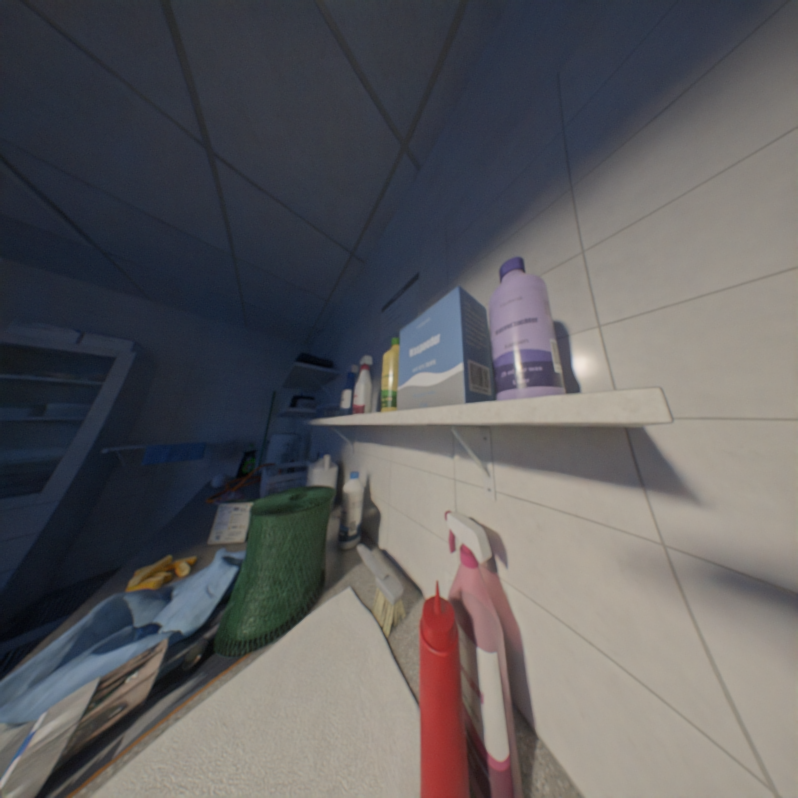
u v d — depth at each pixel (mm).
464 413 198
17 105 826
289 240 1160
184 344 1879
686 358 227
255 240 1172
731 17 267
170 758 280
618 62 338
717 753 202
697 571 207
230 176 900
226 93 708
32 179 1025
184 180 934
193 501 1043
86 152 902
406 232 862
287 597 403
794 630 182
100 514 1513
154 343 1771
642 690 227
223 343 2059
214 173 904
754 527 192
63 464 1273
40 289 1534
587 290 303
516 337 232
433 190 732
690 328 229
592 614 254
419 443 557
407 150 796
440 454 486
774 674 186
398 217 958
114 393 1399
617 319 272
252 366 2183
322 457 941
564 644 270
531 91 463
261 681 327
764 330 202
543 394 207
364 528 727
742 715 195
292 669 336
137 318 1741
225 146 817
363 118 723
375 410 813
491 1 571
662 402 103
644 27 325
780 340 196
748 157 231
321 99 695
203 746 283
